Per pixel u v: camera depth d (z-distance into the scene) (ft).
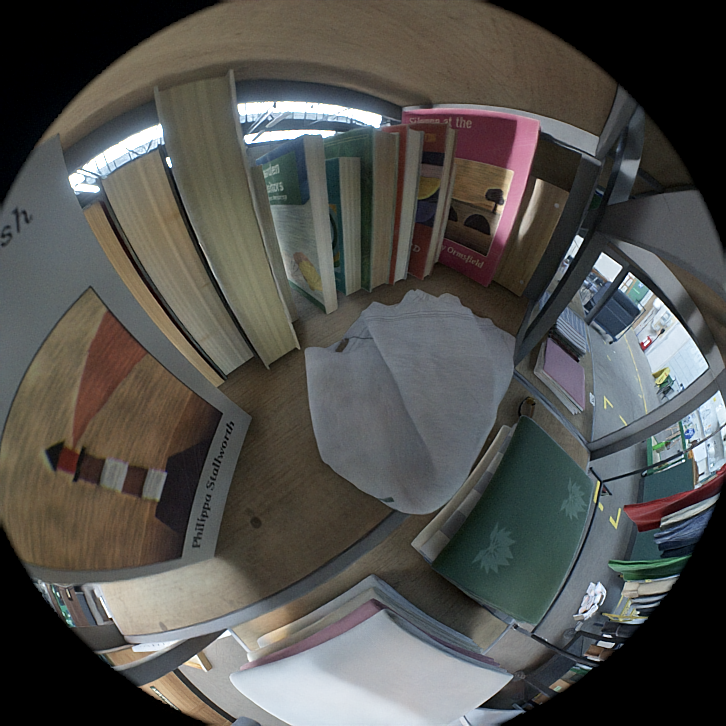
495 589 0.350
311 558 0.305
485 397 0.493
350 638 0.236
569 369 1.213
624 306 4.228
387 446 0.418
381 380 0.536
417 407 0.446
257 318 0.485
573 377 1.156
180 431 0.263
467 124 0.367
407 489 0.377
